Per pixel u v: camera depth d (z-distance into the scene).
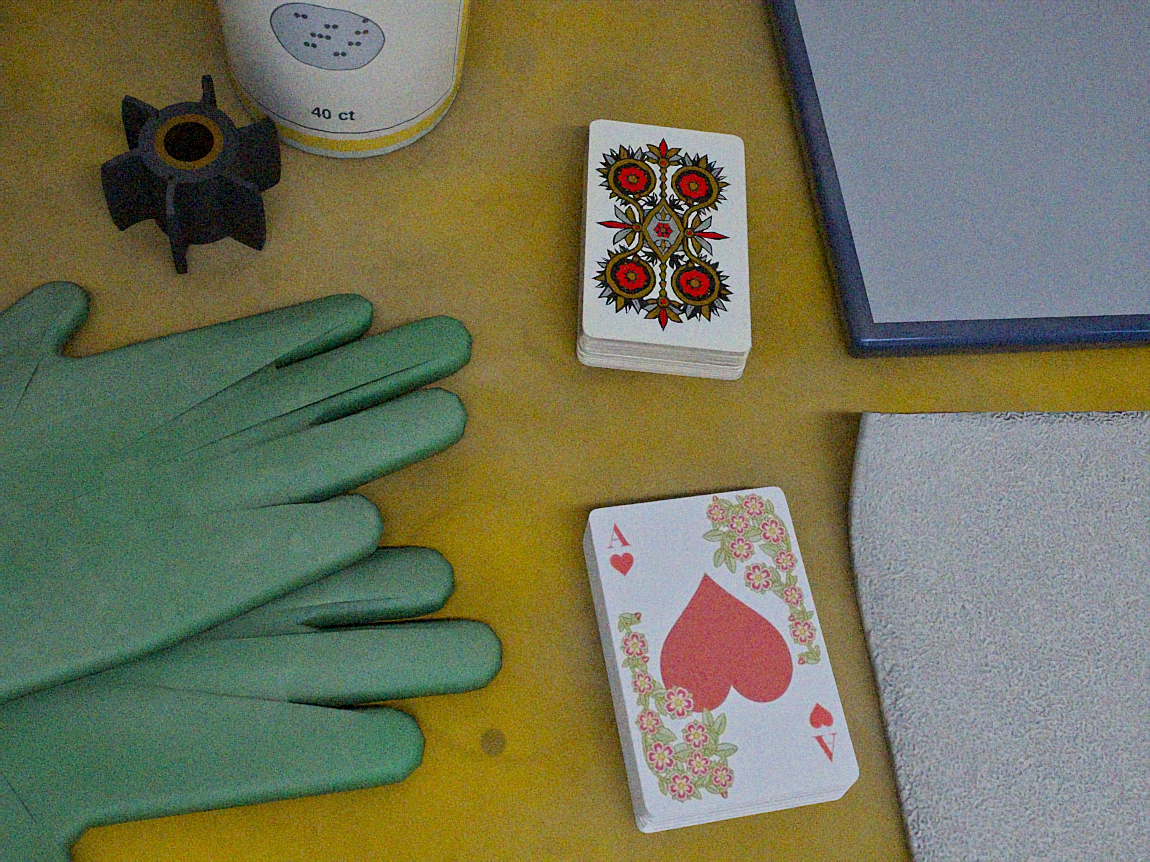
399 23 0.440
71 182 0.471
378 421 0.419
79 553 0.387
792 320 0.483
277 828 0.378
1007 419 0.463
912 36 0.541
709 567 0.415
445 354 0.436
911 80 0.529
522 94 0.517
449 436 0.423
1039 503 0.451
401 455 0.417
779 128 0.525
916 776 0.402
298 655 0.391
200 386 0.417
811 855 0.394
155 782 0.372
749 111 0.527
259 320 0.435
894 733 0.407
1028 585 0.437
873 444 0.435
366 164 0.491
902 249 0.489
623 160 0.486
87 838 0.371
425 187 0.490
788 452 0.457
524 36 0.531
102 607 0.381
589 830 0.389
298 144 0.485
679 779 0.383
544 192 0.496
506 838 0.385
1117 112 0.535
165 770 0.374
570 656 0.413
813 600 0.432
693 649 0.401
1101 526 0.451
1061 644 0.429
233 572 0.391
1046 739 0.413
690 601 0.409
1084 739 0.415
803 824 0.398
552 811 0.390
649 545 0.416
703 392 0.464
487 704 0.403
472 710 0.401
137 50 0.503
